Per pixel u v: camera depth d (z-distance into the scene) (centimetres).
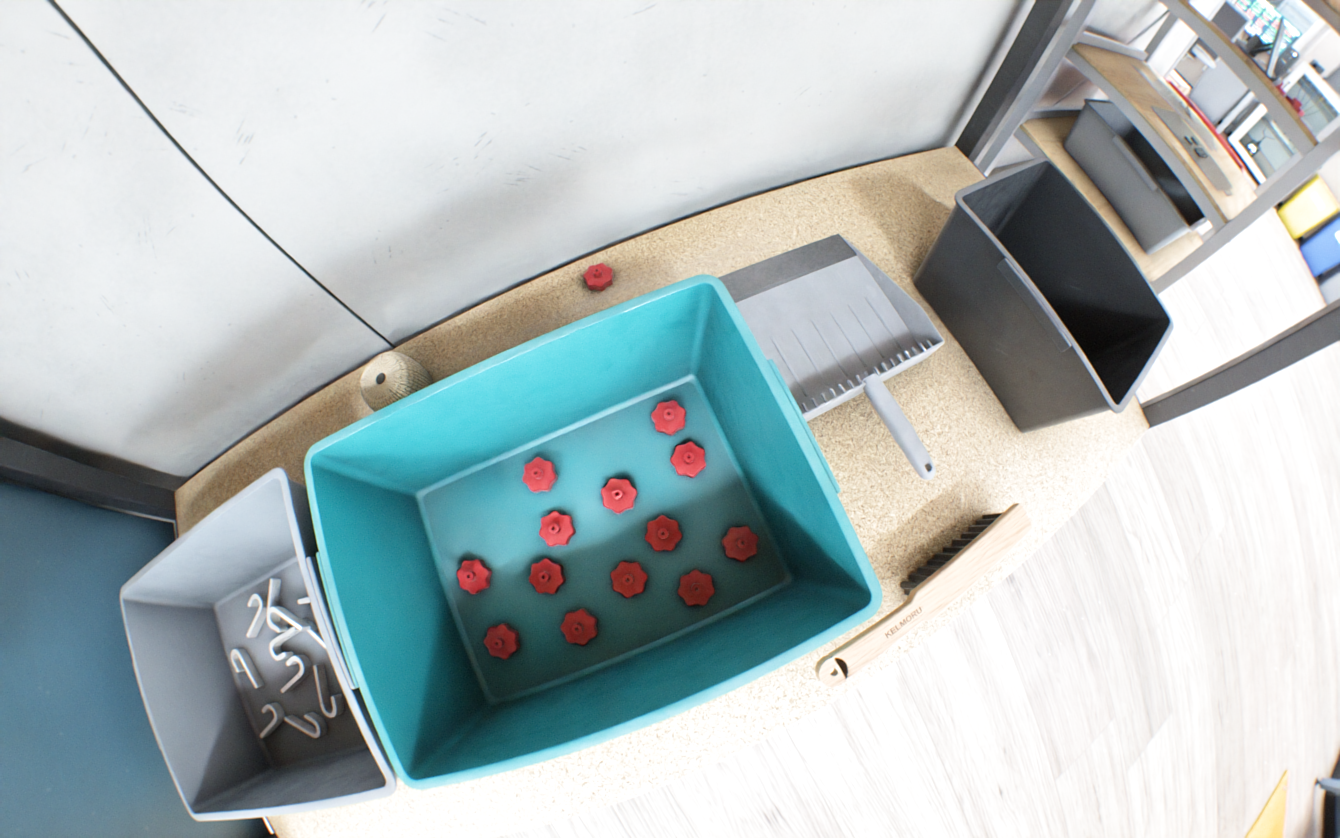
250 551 37.5
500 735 30.9
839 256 56.9
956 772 51.1
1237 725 42.4
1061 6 32.7
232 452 48.5
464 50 28.3
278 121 23.7
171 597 33.3
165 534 43.6
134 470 39.8
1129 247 53.3
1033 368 43.0
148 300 26.0
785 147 58.3
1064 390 39.8
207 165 21.8
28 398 16.8
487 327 54.1
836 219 59.8
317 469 32.2
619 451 49.2
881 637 37.8
